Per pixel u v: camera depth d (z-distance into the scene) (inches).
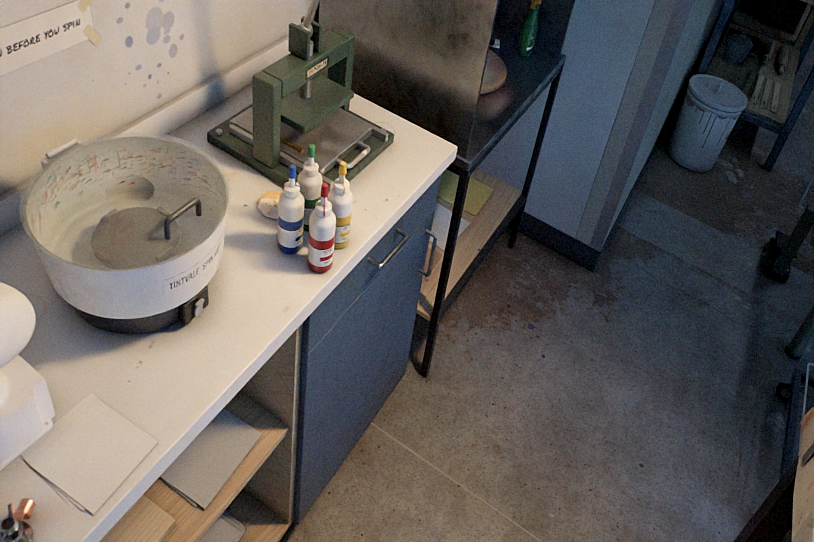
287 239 52.44
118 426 40.73
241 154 60.18
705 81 141.16
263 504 72.69
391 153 65.44
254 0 66.48
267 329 47.87
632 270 117.91
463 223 102.56
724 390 101.75
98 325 44.93
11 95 47.22
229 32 64.99
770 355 108.69
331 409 67.73
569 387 97.23
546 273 113.66
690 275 119.58
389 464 83.95
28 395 37.84
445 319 102.55
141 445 40.12
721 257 124.75
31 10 46.15
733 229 131.70
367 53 74.81
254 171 60.08
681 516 85.56
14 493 37.09
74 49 50.35
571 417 93.55
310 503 73.23
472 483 83.98
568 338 103.97
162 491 56.32
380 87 75.98
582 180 109.10
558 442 90.32
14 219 50.56
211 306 48.51
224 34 64.46
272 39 71.45
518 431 90.50
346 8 73.57
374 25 72.65
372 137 65.05
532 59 94.17
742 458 93.46
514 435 89.95
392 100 75.91
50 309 46.06
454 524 79.85
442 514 80.48
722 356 106.73
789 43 186.86
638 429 94.00
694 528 84.68
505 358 99.07
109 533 52.57
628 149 102.57
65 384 42.25
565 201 112.51
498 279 110.69
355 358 68.42
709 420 97.21
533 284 111.23
